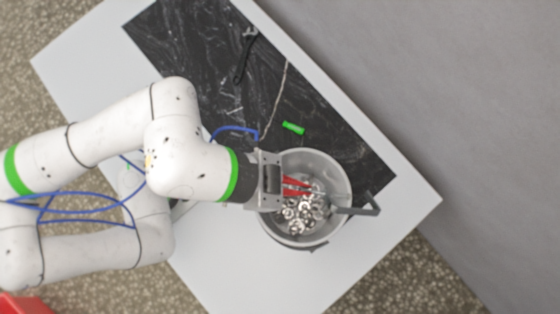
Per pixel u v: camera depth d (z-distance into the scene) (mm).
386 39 1017
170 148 569
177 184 568
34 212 706
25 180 652
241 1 1443
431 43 872
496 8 641
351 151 1315
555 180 816
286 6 1385
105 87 1367
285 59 1388
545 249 1042
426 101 1071
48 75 1380
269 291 1216
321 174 1211
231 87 1364
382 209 1273
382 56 1097
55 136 655
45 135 662
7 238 646
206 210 1271
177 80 650
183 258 1237
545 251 1049
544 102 696
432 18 807
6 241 644
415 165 1444
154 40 1407
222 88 1363
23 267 648
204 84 1367
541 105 708
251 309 1203
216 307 1204
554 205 877
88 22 1429
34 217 701
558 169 784
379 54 1103
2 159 658
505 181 1002
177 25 1420
